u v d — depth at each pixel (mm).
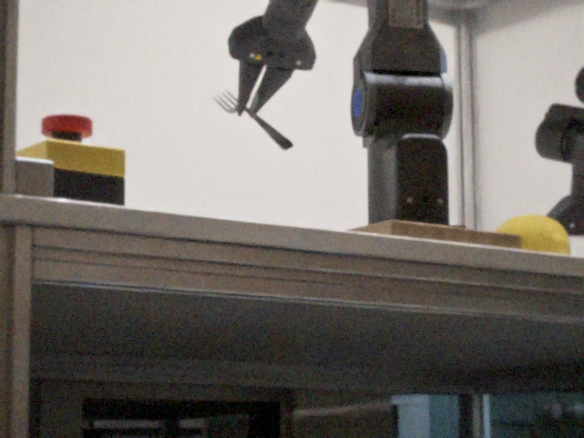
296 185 2558
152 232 1144
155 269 1153
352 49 2667
